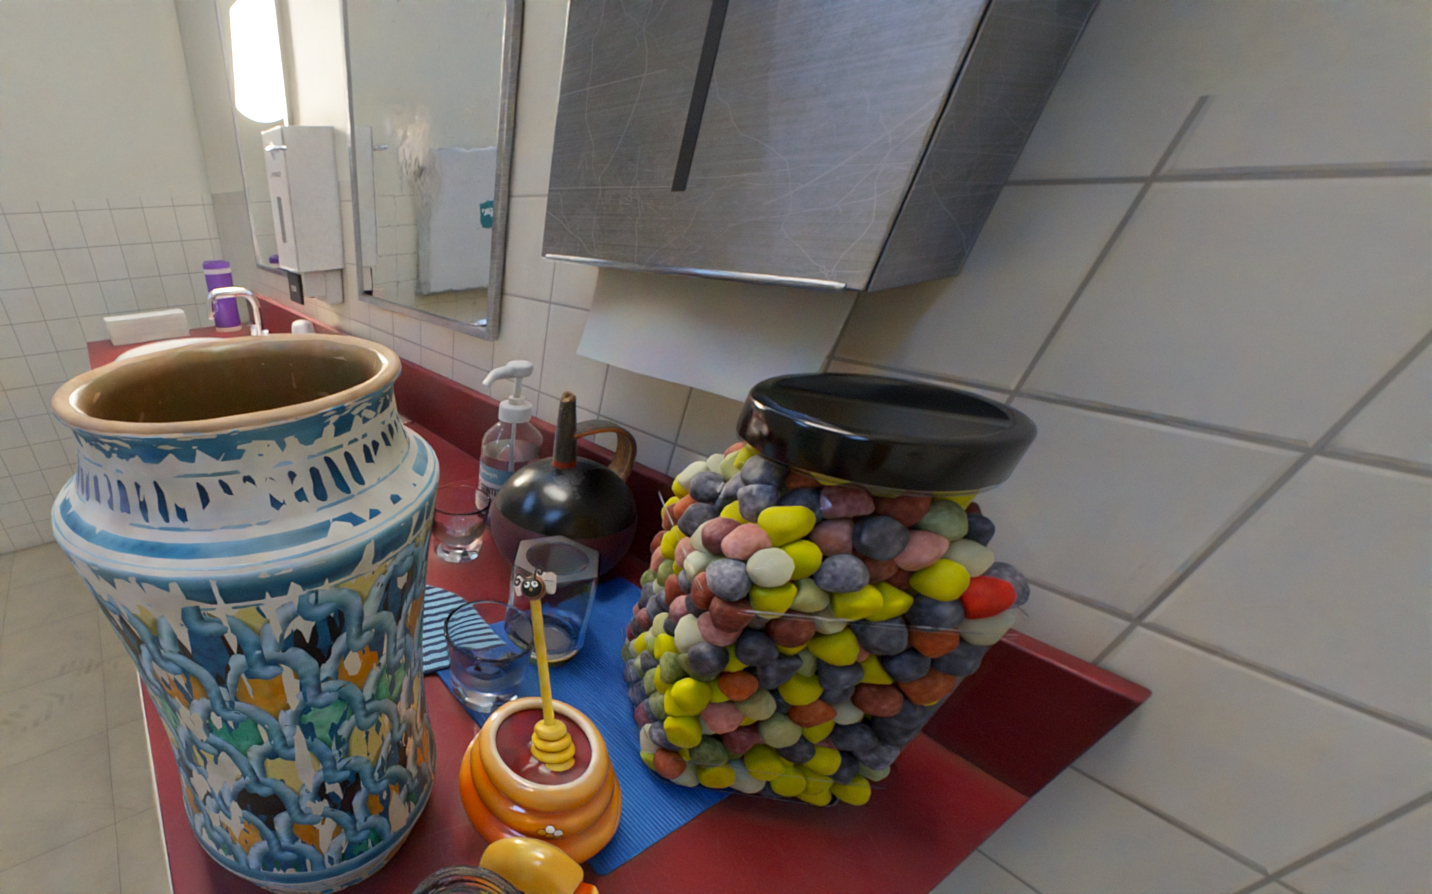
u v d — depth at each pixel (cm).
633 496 59.4
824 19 28.3
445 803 37.9
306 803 26.7
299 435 17.6
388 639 23.5
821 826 35.5
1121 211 28.0
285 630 19.6
